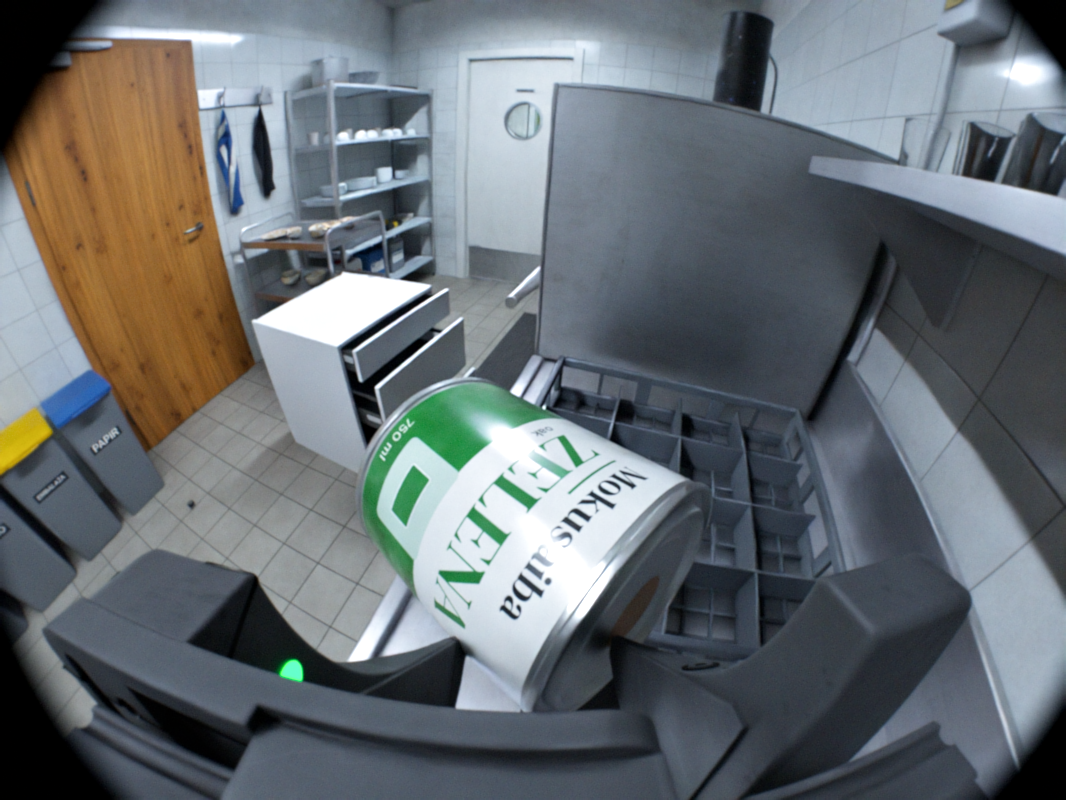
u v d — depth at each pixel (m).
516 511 0.114
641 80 2.338
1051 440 0.220
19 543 0.644
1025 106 0.224
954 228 0.333
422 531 0.126
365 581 1.266
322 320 1.393
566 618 0.090
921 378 0.483
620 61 2.288
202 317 1.786
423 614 0.437
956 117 0.360
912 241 0.398
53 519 0.795
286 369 1.453
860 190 0.394
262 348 1.449
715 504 0.550
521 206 3.212
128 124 0.970
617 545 0.099
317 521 1.440
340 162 2.563
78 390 0.958
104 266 1.104
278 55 1.609
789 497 0.627
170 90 1.091
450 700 0.097
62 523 0.834
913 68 0.445
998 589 0.241
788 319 0.722
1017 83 0.226
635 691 0.090
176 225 1.444
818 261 0.638
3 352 0.712
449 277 3.715
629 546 0.097
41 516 0.745
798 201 0.591
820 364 0.749
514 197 3.179
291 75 1.779
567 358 0.766
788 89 1.264
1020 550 0.229
